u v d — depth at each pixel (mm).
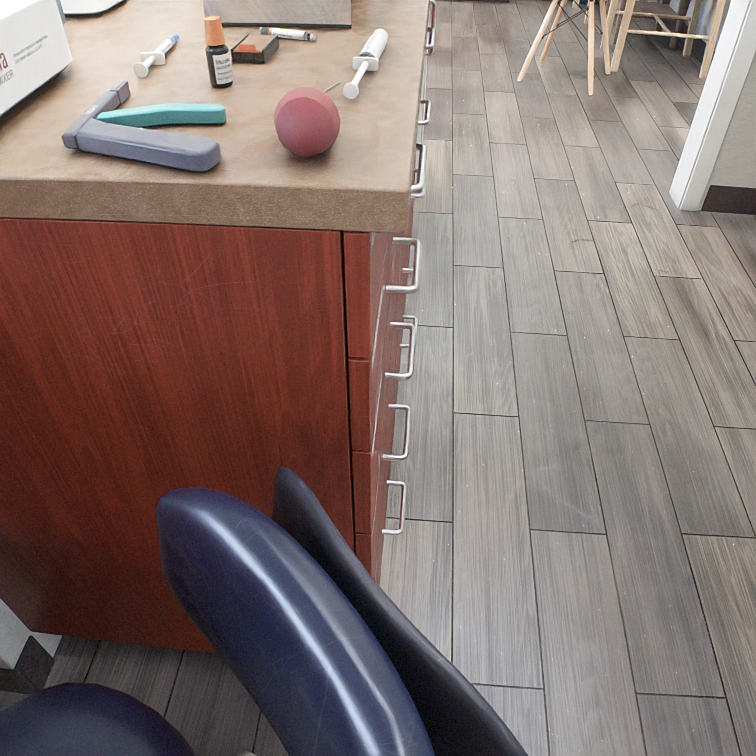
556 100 2897
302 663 330
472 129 2630
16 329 499
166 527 416
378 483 757
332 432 554
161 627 894
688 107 2877
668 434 1404
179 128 457
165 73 548
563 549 1192
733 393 1500
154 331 488
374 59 538
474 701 319
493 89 2989
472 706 319
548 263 1898
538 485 1301
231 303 462
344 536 674
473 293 1783
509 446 1377
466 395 1489
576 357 1590
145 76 543
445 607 1107
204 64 565
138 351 504
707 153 2001
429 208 2133
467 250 1945
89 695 530
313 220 407
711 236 2030
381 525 938
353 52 591
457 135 2582
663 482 1307
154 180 398
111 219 419
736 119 1926
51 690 537
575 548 1194
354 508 638
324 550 387
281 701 372
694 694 994
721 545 1197
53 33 510
